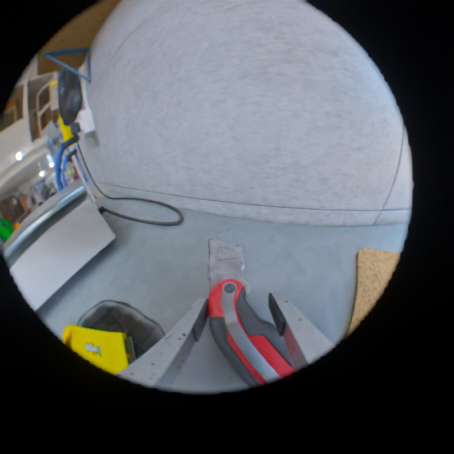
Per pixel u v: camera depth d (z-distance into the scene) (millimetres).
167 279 88
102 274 89
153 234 148
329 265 51
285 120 73
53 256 53
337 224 79
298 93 56
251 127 91
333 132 54
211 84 85
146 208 212
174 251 118
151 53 83
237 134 100
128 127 167
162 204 206
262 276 73
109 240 124
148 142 161
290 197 101
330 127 54
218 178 134
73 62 99
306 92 52
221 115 98
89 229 102
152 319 52
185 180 161
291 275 63
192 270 94
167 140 142
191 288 78
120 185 309
